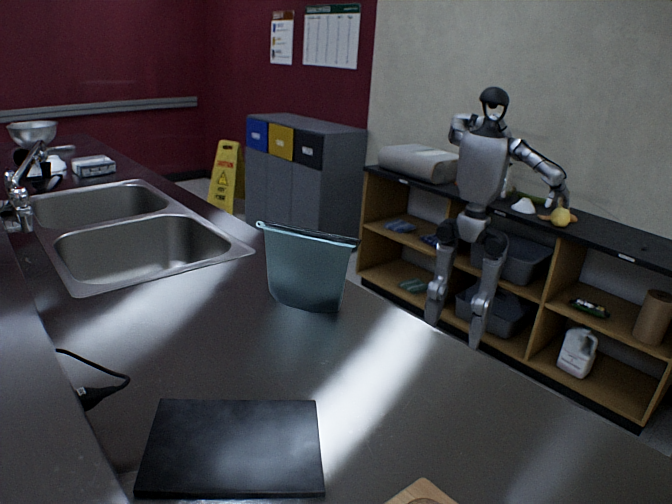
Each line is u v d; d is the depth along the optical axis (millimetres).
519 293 2171
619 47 1922
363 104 3227
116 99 4352
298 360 801
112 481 376
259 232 1328
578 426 671
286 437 623
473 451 625
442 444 637
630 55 1896
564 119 2207
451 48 2596
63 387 478
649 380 2075
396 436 649
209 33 4585
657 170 1927
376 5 2925
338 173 3195
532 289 2195
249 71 4188
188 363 772
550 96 2232
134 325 862
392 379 767
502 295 2588
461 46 2544
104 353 776
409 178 2553
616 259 2144
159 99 4601
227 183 4163
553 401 725
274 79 3931
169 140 4863
